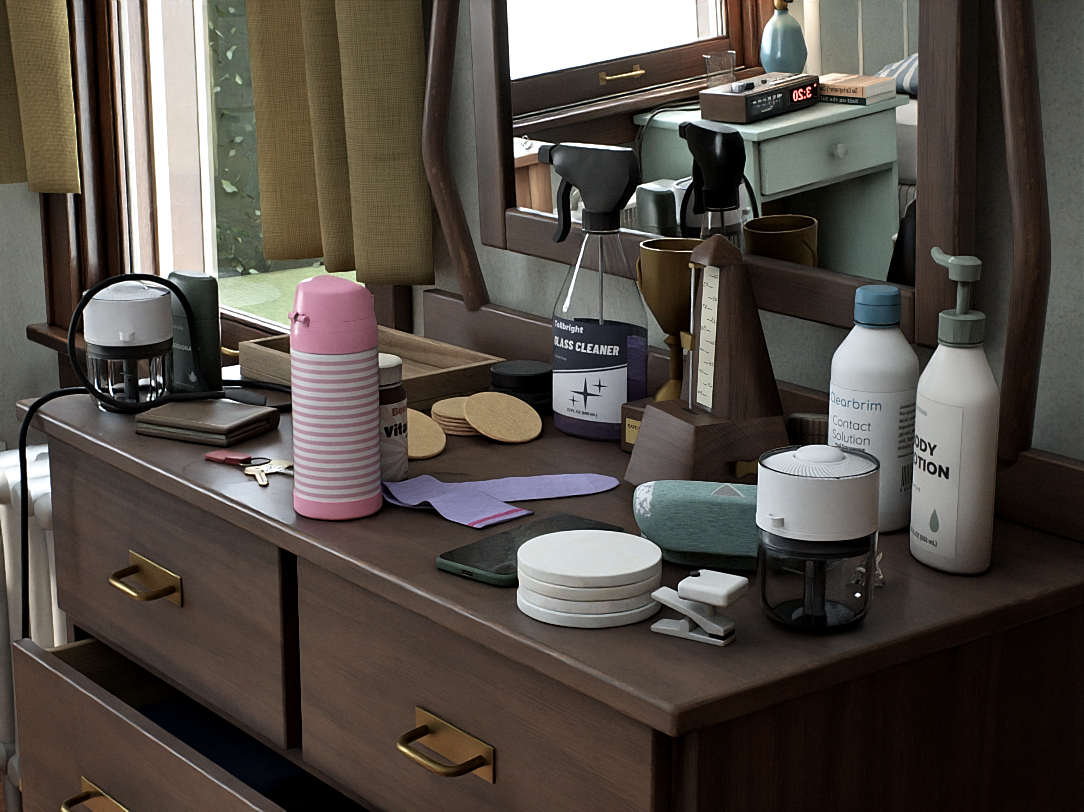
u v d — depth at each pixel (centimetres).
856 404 158.6
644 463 170.2
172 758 177.8
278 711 171.8
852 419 159.1
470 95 221.4
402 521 164.2
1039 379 166.0
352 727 162.4
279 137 235.7
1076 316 162.1
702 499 149.5
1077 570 152.8
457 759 150.6
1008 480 163.6
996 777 151.8
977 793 150.8
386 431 170.2
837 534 136.9
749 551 150.0
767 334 190.4
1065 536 160.0
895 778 144.5
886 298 157.8
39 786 203.0
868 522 138.0
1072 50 158.5
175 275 201.3
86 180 300.9
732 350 165.0
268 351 207.4
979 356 149.4
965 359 149.1
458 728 150.0
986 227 167.9
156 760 180.5
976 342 149.6
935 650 142.1
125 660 210.0
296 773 194.1
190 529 179.5
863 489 137.0
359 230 224.6
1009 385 159.8
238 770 195.7
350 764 163.6
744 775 134.8
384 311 238.2
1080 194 160.0
